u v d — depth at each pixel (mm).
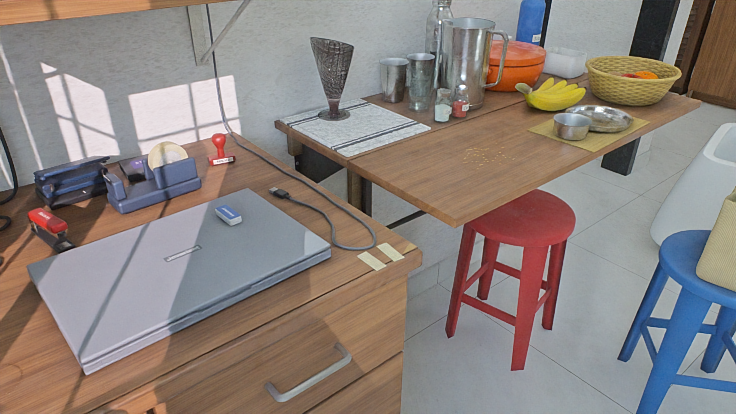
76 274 677
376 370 836
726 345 1454
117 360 581
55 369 574
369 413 874
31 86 883
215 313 651
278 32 1130
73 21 885
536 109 1282
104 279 668
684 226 1938
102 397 543
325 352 735
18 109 884
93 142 979
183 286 657
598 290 1881
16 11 512
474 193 919
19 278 708
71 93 925
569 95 1253
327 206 876
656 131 3156
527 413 1432
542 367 1572
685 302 1242
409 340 1662
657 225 2020
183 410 608
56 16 534
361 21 1257
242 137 1123
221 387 633
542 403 1461
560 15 2726
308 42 1187
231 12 1048
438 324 1725
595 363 1587
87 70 926
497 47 1395
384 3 1280
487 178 968
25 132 904
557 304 1815
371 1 1253
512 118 1230
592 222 2273
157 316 610
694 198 1894
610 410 1444
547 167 1010
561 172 1013
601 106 1252
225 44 1066
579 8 2640
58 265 693
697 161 1901
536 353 1620
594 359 1601
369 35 1289
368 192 1431
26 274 716
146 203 862
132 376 566
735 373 1561
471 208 875
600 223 2266
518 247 2107
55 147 942
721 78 3440
